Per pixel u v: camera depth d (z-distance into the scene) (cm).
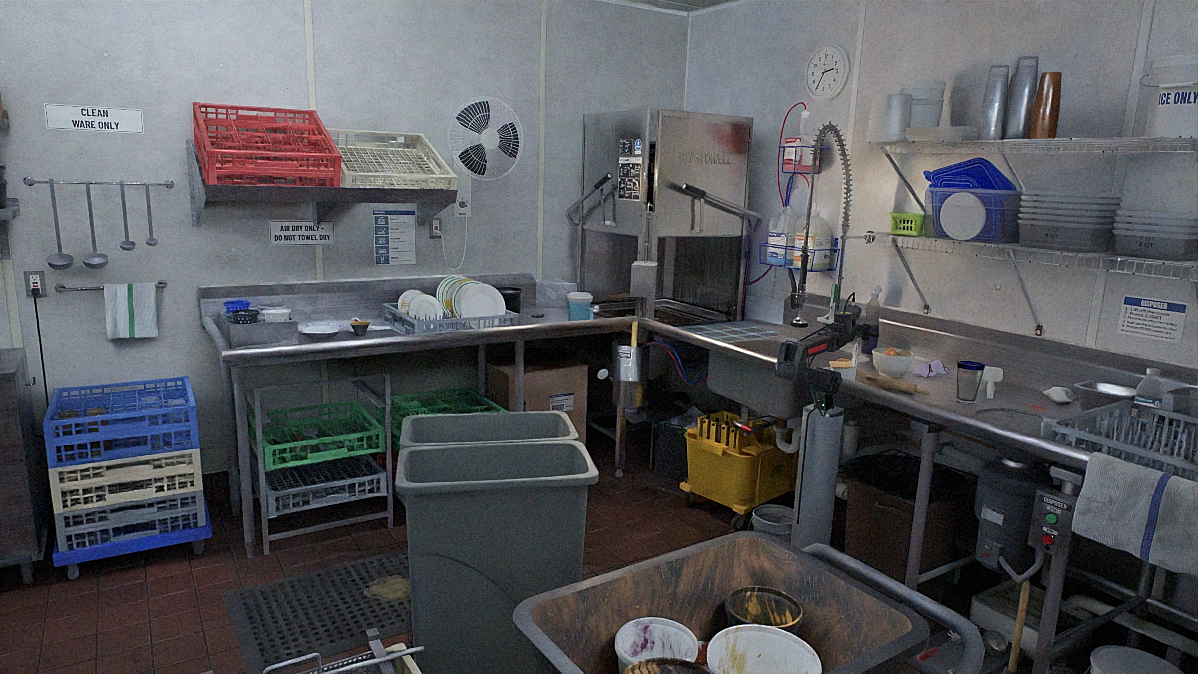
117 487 302.6
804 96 390.9
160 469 303.4
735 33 429.4
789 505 391.1
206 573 307.5
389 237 391.3
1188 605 264.7
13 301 314.4
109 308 326.1
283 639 264.7
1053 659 265.8
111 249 329.1
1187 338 258.3
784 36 398.9
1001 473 255.4
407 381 412.4
